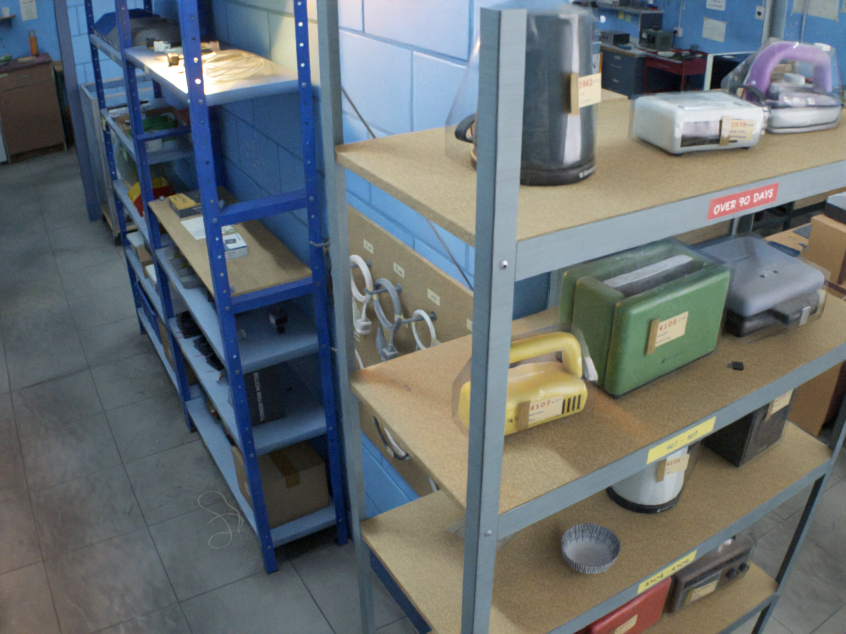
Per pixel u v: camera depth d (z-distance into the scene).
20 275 4.440
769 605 1.826
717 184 0.913
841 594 2.310
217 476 2.896
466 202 0.849
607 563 1.252
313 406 2.399
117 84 4.826
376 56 1.529
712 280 1.160
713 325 1.218
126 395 3.355
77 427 3.143
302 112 1.824
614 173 0.939
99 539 2.580
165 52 2.183
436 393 1.183
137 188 3.160
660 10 6.573
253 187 2.507
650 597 1.586
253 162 2.438
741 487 1.463
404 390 1.190
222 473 2.707
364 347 1.975
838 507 2.675
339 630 2.277
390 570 1.304
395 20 1.421
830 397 2.944
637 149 1.029
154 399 3.331
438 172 0.936
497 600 1.241
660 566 1.294
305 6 1.701
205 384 2.501
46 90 6.351
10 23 6.336
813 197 5.179
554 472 1.022
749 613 1.716
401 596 2.315
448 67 1.312
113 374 3.501
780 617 2.253
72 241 4.869
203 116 1.698
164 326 2.986
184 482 2.862
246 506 2.561
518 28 0.644
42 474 2.871
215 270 1.893
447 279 1.497
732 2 5.914
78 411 3.243
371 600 1.542
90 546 2.547
